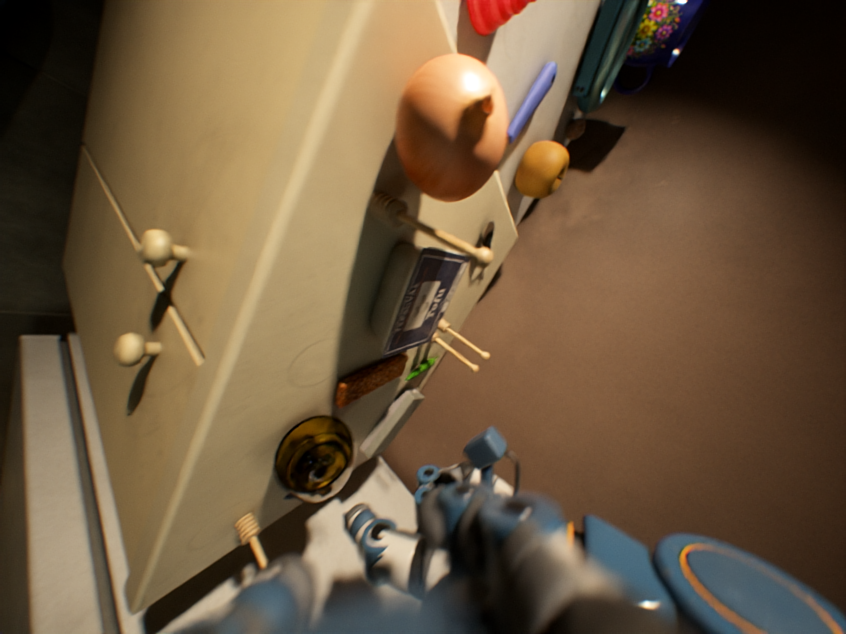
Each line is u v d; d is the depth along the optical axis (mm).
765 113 494
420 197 218
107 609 367
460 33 239
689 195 543
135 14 341
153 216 269
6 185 523
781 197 480
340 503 665
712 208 525
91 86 532
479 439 160
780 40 488
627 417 580
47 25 467
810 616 100
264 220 150
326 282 193
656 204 570
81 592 363
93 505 446
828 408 444
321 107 130
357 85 134
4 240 556
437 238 158
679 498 532
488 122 131
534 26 306
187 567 267
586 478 614
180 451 198
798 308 464
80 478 462
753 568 119
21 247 576
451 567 77
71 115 533
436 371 827
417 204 220
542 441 665
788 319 470
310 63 134
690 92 549
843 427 435
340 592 511
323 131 135
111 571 393
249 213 169
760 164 494
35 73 483
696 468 522
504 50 292
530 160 445
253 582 72
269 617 64
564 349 648
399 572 152
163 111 266
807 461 453
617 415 589
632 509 569
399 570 152
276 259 154
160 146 267
